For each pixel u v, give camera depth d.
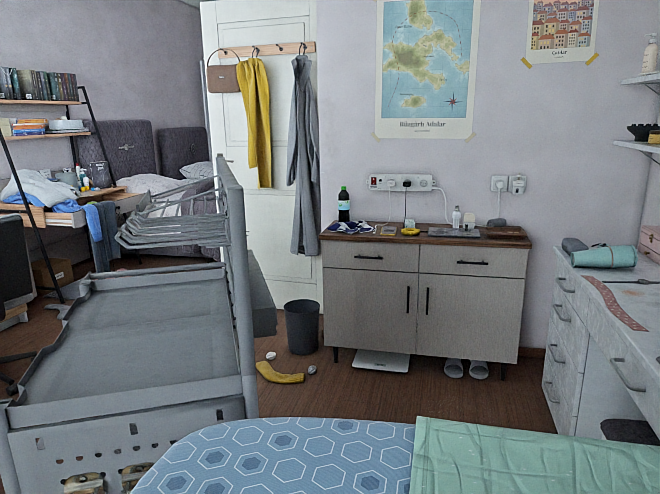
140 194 4.063
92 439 0.790
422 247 2.257
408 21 2.328
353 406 2.218
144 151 5.027
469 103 2.362
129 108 5.081
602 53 2.170
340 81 2.484
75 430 0.778
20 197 3.408
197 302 1.267
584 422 1.678
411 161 2.508
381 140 2.516
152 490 0.602
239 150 3.107
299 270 3.209
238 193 0.749
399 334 2.408
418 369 2.527
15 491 0.784
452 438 0.675
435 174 2.496
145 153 5.046
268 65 2.897
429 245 2.247
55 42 4.074
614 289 1.507
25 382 0.879
